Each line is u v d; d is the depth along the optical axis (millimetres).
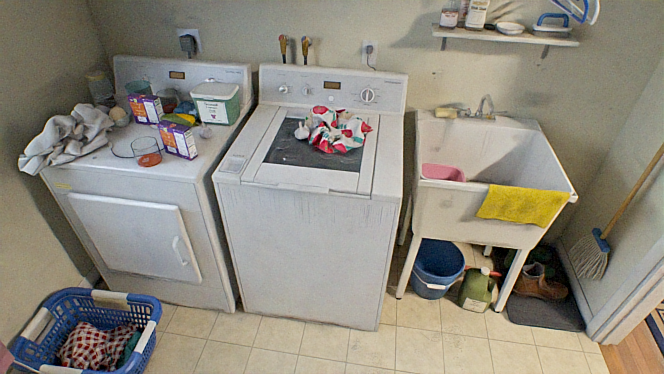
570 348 1809
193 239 1571
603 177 1901
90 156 1429
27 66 1533
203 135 1511
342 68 1707
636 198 1640
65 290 1747
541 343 1829
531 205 1410
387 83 1667
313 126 1566
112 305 1960
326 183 1315
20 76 1508
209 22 1782
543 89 1735
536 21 1560
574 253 2092
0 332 1537
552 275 2091
